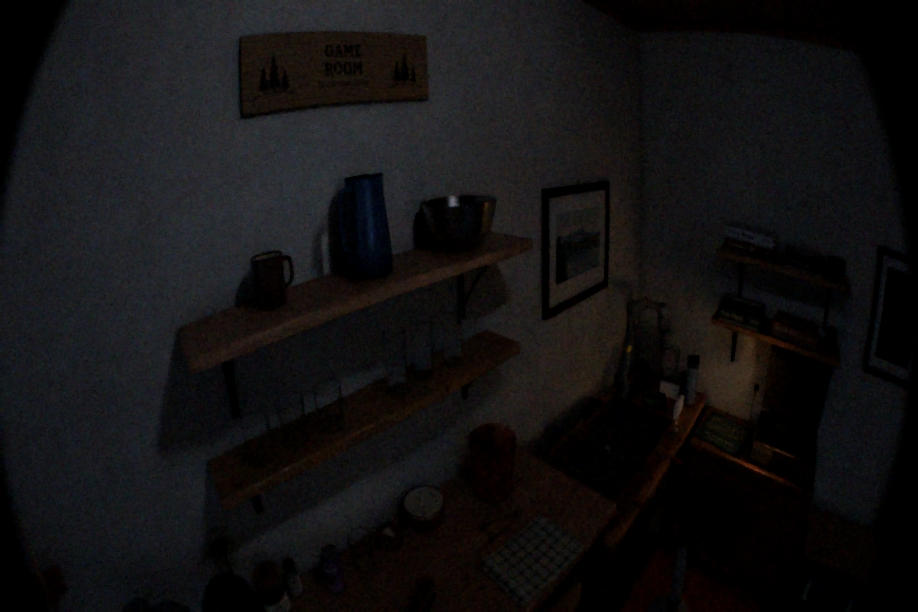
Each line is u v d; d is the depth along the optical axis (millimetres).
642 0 1770
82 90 613
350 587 1244
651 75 2240
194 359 742
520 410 1942
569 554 1293
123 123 716
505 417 1873
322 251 1170
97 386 766
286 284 1008
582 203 2005
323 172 1126
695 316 2373
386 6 1143
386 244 1103
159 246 846
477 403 1728
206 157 892
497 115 1537
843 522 1562
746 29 1656
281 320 880
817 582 1470
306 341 1182
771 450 1718
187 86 814
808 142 1550
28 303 596
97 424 773
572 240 1991
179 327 916
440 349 1542
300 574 1277
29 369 612
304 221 1115
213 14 811
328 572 1190
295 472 1008
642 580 2227
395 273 1128
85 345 732
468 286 1584
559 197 1865
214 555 1053
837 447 1651
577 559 1311
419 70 1250
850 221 1428
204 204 912
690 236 2298
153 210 819
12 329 564
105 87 658
